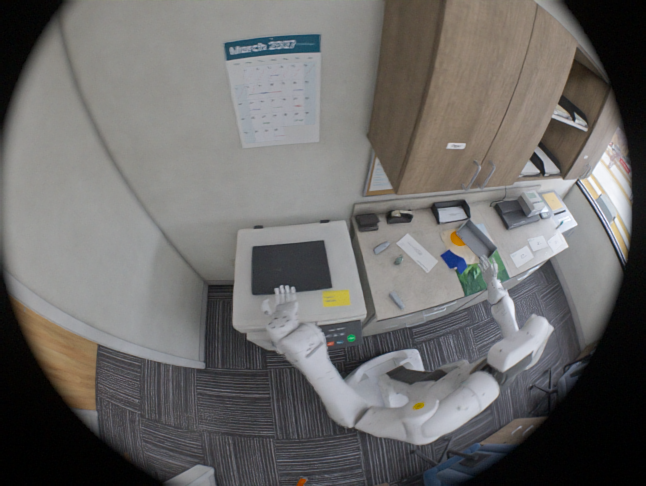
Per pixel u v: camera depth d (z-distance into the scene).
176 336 1.197
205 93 0.724
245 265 1.064
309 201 1.226
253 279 0.996
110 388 1.062
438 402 0.331
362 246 1.203
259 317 0.899
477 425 0.939
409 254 1.161
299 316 0.908
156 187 1.013
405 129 0.599
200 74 0.667
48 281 0.380
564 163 0.785
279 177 1.077
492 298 0.809
